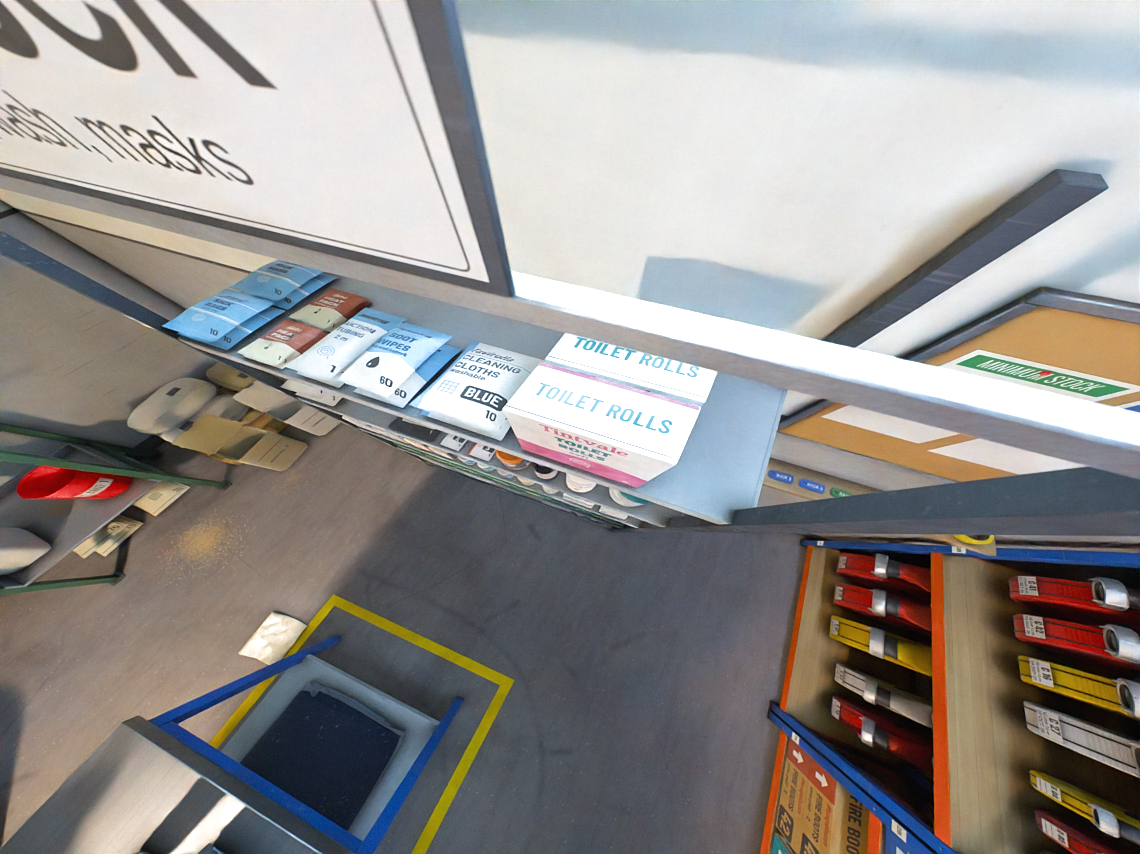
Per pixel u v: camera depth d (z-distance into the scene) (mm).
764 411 598
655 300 596
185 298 1719
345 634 1603
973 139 290
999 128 279
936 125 290
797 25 266
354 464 2079
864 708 1316
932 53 257
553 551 1803
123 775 778
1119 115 253
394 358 549
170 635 1603
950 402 127
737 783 1333
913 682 1435
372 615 1645
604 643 1582
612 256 539
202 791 764
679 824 1275
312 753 1160
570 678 1512
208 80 106
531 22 318
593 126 380
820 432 796
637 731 1416
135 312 629
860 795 998
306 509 1929
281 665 1255
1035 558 913
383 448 2139
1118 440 117
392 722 1257
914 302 396
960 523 214
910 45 257
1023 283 377
